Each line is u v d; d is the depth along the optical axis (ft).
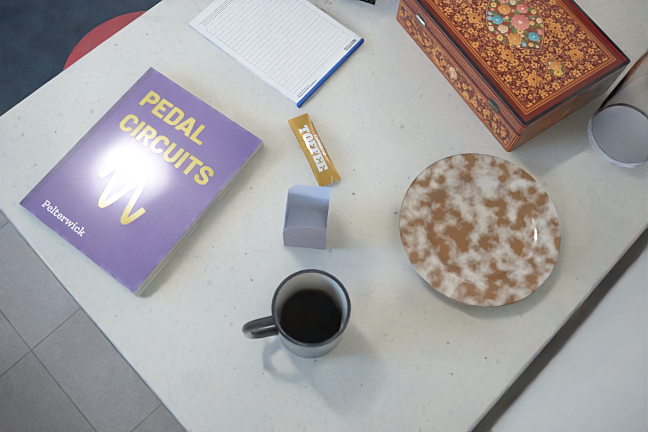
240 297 2.401
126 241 2.398
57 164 2.508
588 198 2.596
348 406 2.265
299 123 2.649
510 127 2.538
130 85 2.731
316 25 2.848
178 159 2.531
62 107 2.682
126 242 2.396
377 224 2.527
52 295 4.824
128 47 2.804
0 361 4.627
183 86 2.737
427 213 2.514
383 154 2.642
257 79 2.760
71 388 4.574
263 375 2.297
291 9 2.877
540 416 1.883
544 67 2.564
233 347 2.331
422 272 2.399
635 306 1.974
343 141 2.659
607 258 2.501
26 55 5.606
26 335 4.704
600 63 2.581
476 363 2.335
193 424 2.226
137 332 2.340
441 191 2.551
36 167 2.575
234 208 2.534
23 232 2.471
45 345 4.682
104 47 2.801
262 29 2.831
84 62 2.769
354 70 2.792
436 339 2.364
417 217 2.490
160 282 2.413
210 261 2.450
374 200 2.564
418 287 2.436
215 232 2.494
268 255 2.466
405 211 2.490
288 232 2.325
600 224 2.555
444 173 2.562
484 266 2.458
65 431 4.462
